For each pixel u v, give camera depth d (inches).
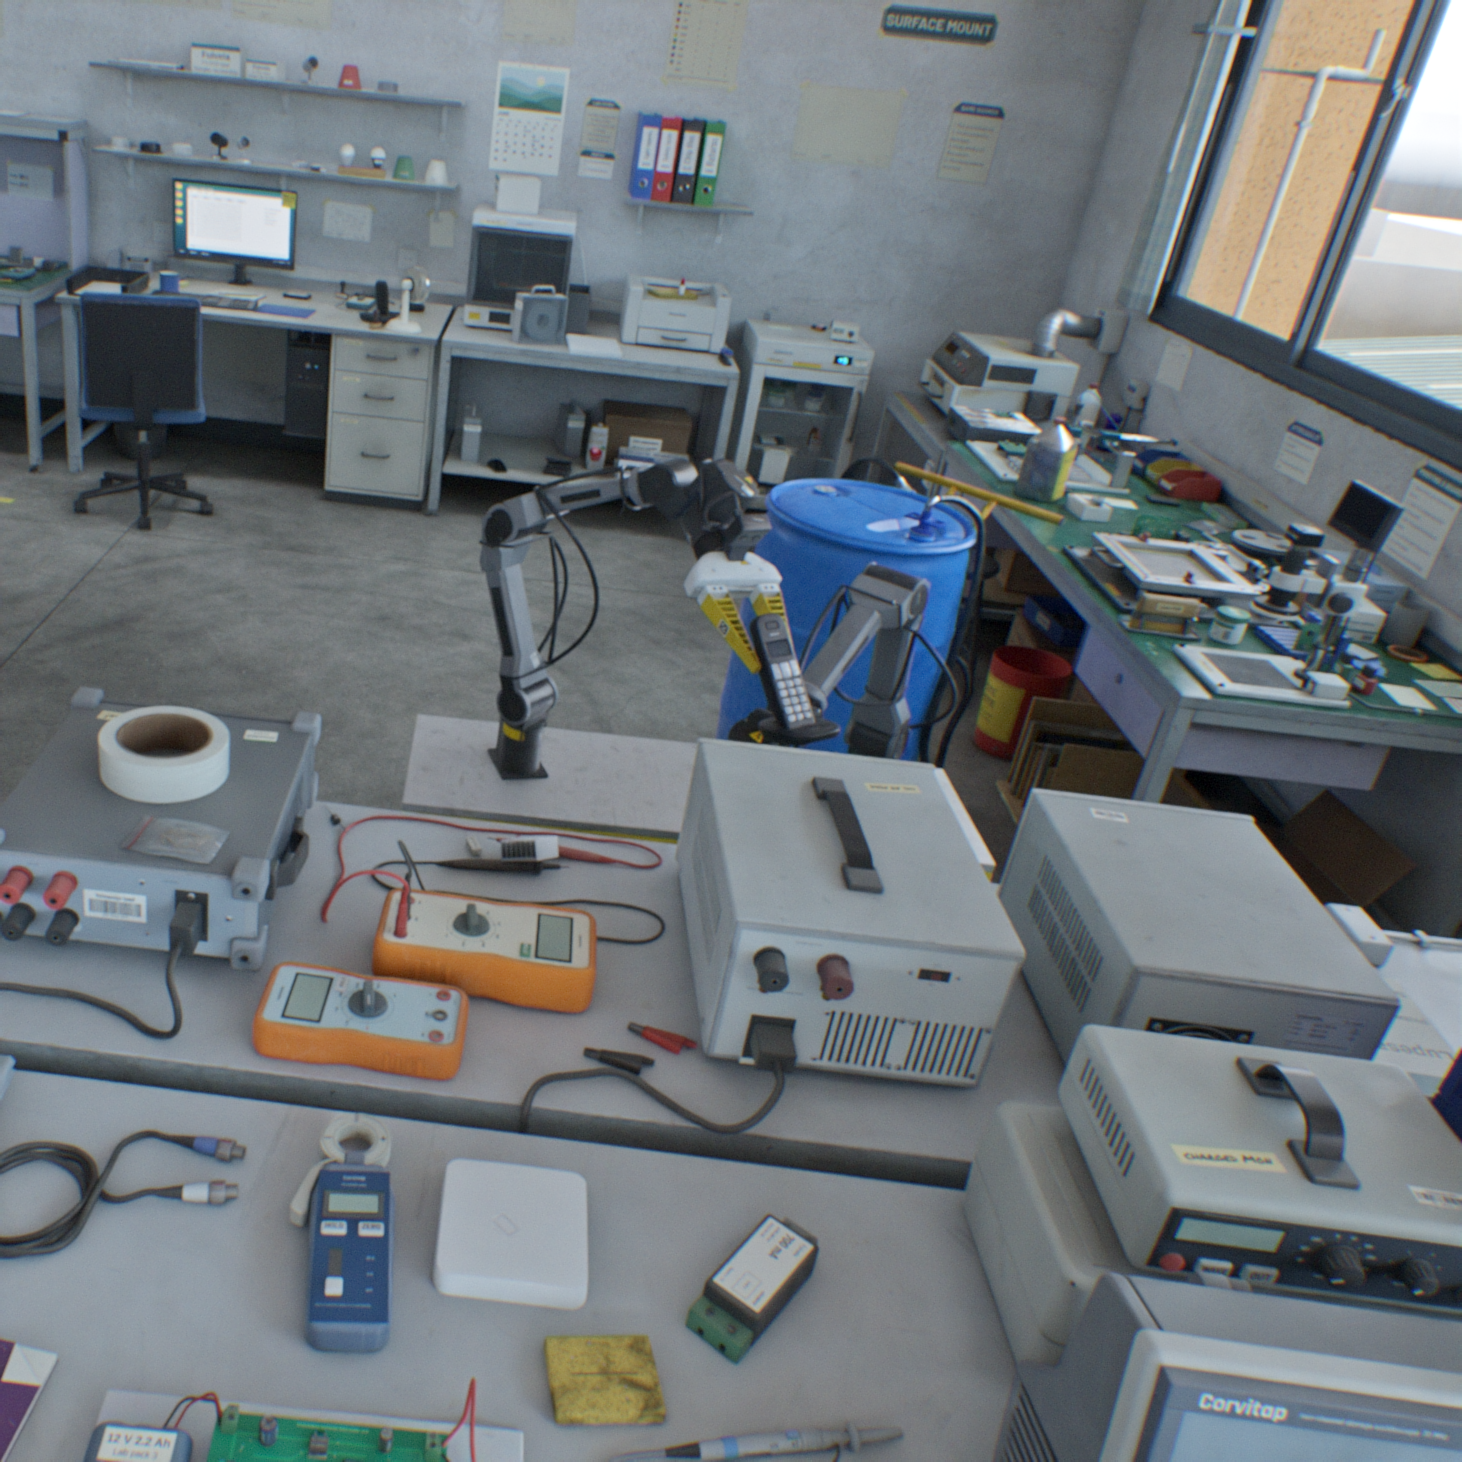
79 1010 40.95
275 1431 28.01
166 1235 34.04
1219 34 173.43
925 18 209.76
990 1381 32.50
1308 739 111.72
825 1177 37.98
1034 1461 27.70
